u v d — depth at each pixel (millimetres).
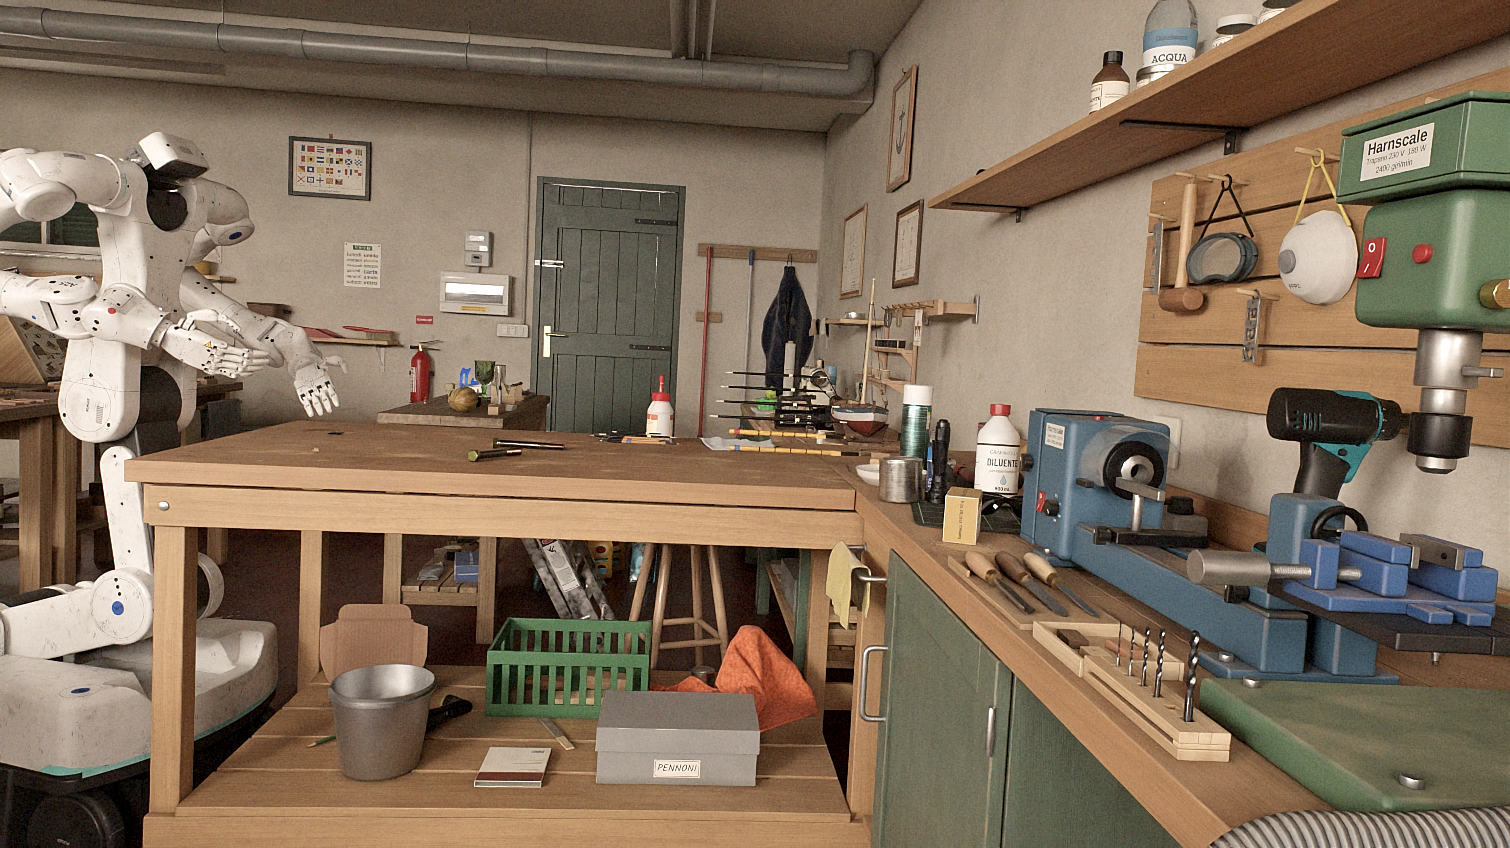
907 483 1656
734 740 1916
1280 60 1145
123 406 2010
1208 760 671
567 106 5719
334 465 1749
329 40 4130
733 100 4625
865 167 4655
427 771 1930
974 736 1072
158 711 1751
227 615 3625
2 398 3075
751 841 1831
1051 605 1012
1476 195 599
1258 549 1071
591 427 6096
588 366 6064
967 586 1116
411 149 5863
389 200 5877
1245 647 850
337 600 3877
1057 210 2215
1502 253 602
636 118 5934
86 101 5715
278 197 5831
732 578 4545
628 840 1814
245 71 5363
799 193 6050
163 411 2108
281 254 5859
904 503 1669
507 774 1899
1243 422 1452
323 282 5889
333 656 2216
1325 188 1266
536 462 1920
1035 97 2396
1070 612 1007
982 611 1041
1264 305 1381
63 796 1906
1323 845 514
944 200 2357
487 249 5866
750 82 4279
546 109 5831
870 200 4485
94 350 2009
